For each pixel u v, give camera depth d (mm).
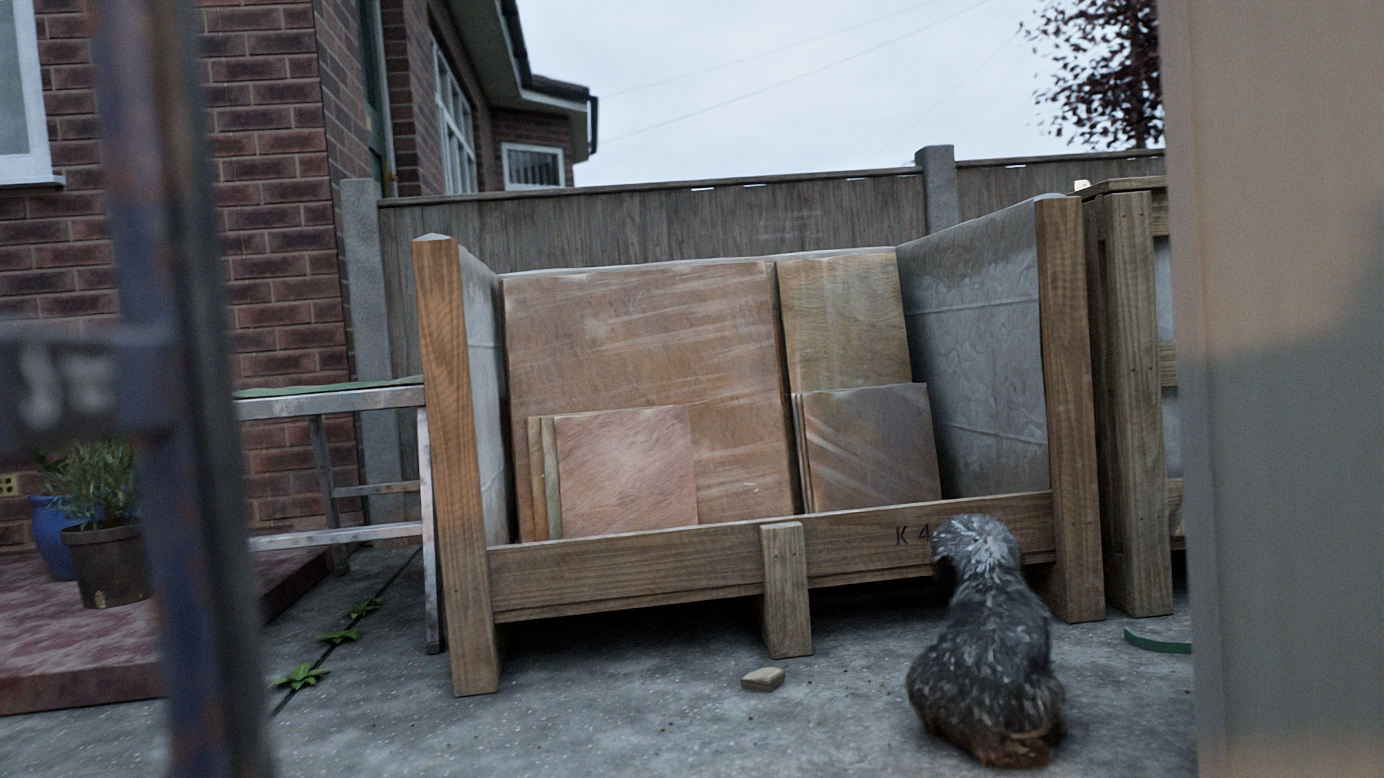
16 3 2625
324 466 2255
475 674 1417
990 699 1067
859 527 1506
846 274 2041
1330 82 735
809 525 1497
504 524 1810
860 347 2022
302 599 2126
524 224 2684
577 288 1957
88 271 2648
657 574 1472
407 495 2688
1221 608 815
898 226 2807
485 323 1795
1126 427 1508
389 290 2650
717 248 2749
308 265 2717
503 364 2060
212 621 341
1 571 2416
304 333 2719
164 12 328
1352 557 754
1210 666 812
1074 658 1372
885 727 1187
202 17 2653
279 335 2711
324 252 2721
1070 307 1499
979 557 1224
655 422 1870
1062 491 1511
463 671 1415
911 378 2026
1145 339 1503
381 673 1560
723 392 1959
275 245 2702
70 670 1504
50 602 2002
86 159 2634
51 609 1935
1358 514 749
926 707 1113
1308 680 781
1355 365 742
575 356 1938
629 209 2717
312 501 2742
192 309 333
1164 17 788
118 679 1511
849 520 1504
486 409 1674
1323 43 736
